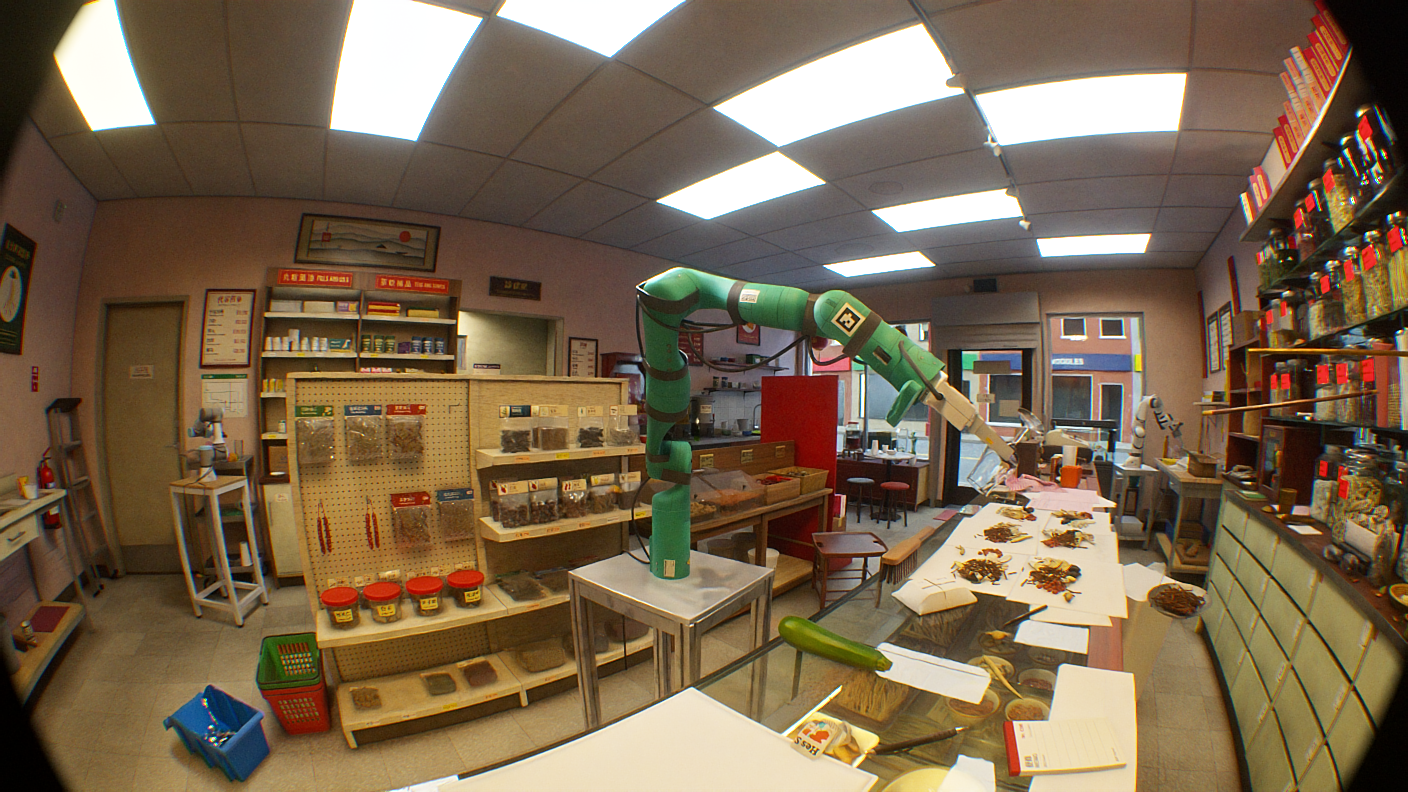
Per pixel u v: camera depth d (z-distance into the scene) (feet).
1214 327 8.073
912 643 3.113
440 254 10.906
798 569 10.498
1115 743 0.918
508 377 6.309
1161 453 10.906
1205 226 6.589
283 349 7.535
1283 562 2.193
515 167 8.752
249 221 6.871
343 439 4.702
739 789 1.213
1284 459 3.149
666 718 1.627
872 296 19.593
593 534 7.483
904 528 14.850
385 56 4.225
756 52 5.338
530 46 4.905
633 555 3.978
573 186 10.044
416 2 3.389
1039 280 14.224
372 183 8.152
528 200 10.643
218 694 2.752
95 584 2.884
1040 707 1.989
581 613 3.509
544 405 6.533
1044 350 14.306
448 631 5.651
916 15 3.905
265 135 4.858
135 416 4.982
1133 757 0.821
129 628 2.967
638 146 8.287
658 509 3.511
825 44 4.999
